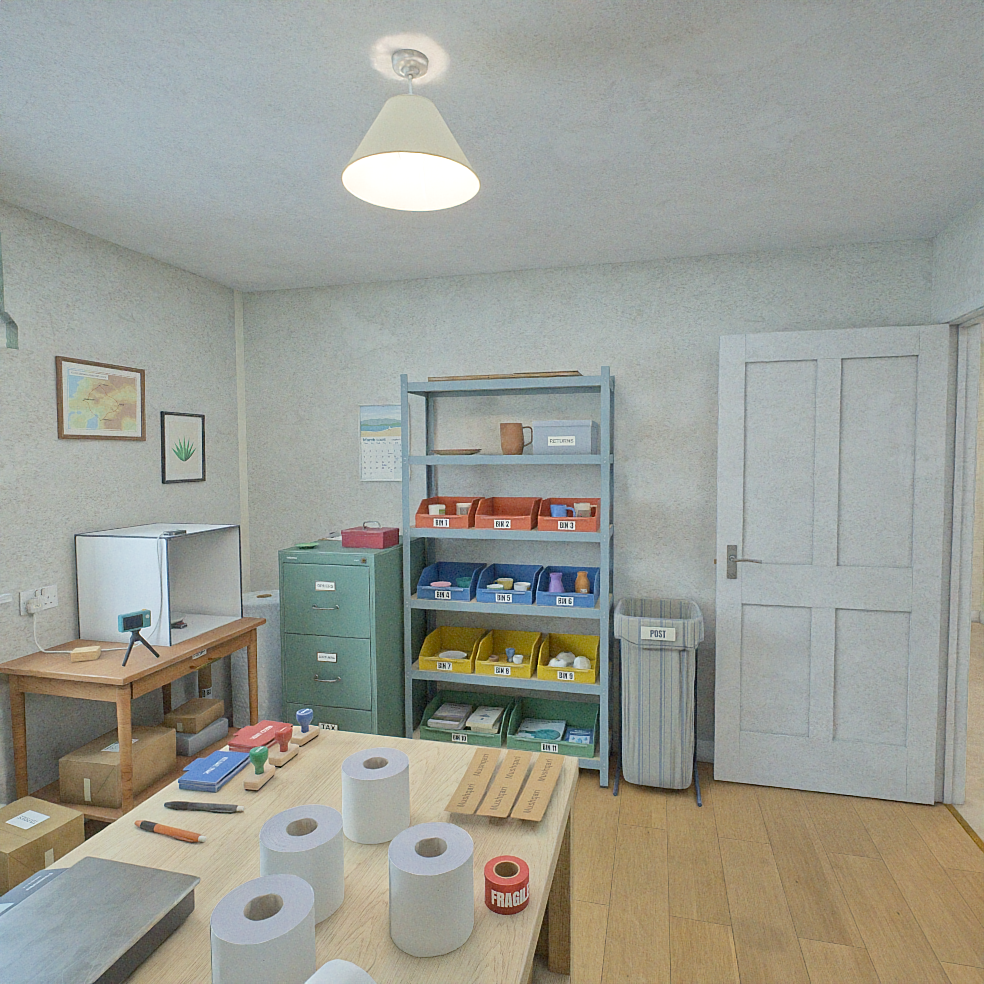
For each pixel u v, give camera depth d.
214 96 1.600
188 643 2.439
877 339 2.589
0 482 2.234
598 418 3.077
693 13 1.309
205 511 3.248
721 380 2.745
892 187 2.178
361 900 0.828
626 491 3.063
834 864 2.267
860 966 1.817
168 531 2.435
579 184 2.137
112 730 2.455
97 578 2.466
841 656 2.700
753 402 2.731
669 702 2.676
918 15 1.319
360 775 0.955
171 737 2.451
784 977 1.781
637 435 3.035
